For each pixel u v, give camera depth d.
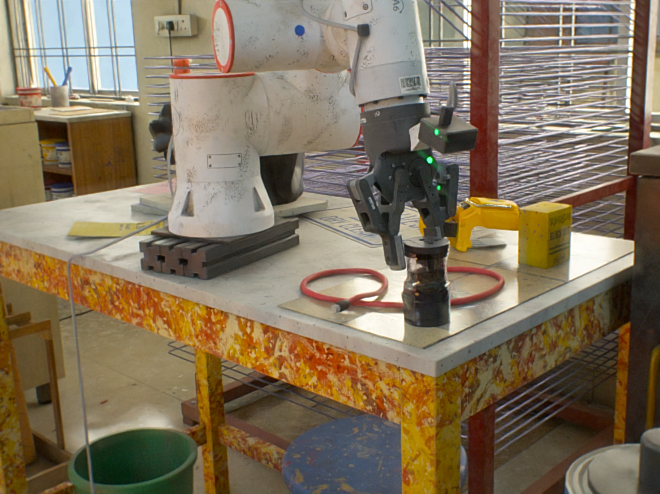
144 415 2.524
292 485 1.258
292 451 1.344
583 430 2.349
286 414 2.503
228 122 1.112
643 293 1.019
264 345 0.989
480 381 0.879
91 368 2.899
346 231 1.334
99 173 3.843
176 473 1.587
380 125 0.867
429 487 0.845
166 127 1.542
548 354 0.981
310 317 0.937
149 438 1.772
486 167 1.576
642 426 1.054
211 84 1.095
